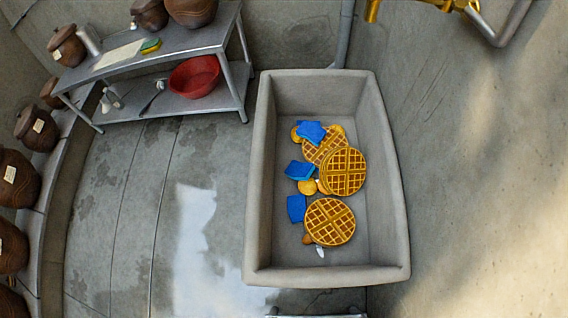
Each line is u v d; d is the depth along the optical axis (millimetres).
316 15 1060
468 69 282
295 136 847
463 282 279
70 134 1081
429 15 361
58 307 723
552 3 65
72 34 724
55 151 1011
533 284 125
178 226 1029
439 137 405
